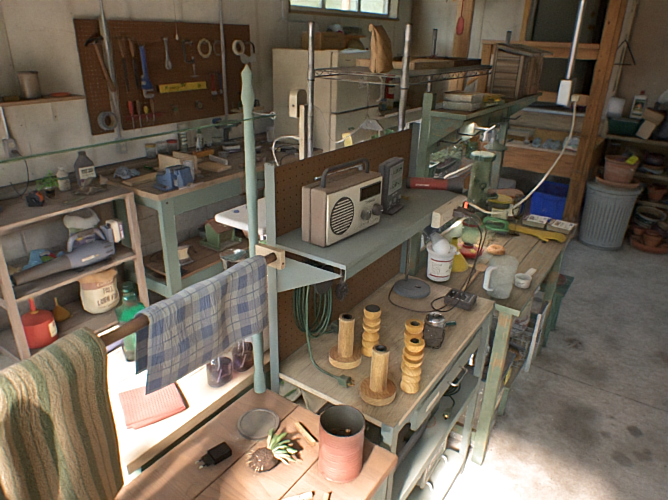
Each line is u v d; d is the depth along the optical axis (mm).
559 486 2165
